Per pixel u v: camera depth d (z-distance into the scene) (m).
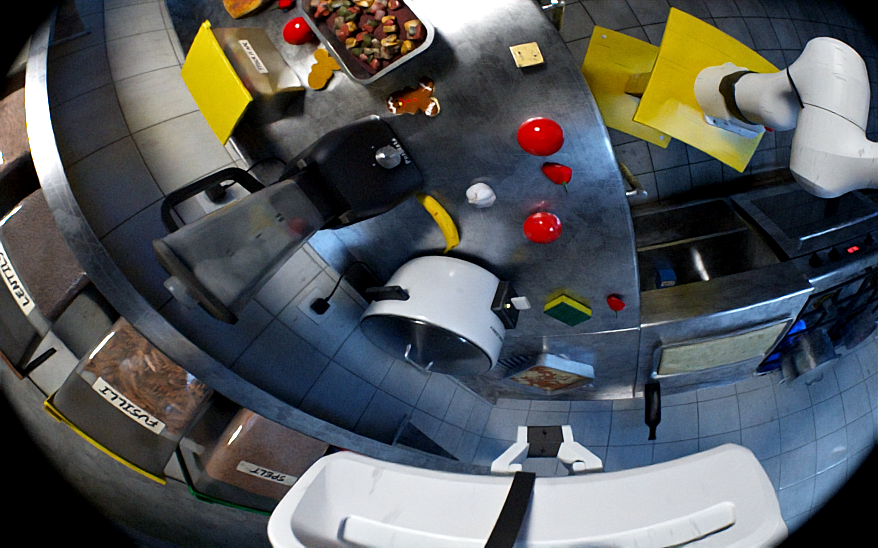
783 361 0.442
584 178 0.412
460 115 0.403
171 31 0.261
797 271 0.391
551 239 0.453
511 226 0.524
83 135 0.155
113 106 0.205
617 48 0.761
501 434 1.008
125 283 0.134
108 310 0.206
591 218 0.457
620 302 0.549
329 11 0.269
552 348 0.786
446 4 0.272
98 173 0.208
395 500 0.057
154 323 0.151
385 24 0.274
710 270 0.841
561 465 0.736
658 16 0.575
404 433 0.663
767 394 0.464
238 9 0.267
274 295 0.535
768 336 0.433
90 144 0.178
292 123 0.499
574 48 0.837
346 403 0.585
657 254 0.913
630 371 0.777
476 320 0.485
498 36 0.295
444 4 0.272
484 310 0.513
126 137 0.256
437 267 0.570
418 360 0.568
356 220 0.438
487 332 0.487
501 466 0.084
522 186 0.459
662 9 0.539
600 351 0.731
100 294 0.199
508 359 0.914
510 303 0.556
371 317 0.503
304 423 0.245
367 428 0.599
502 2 0.252
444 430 0.849
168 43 0.272
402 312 0.466
